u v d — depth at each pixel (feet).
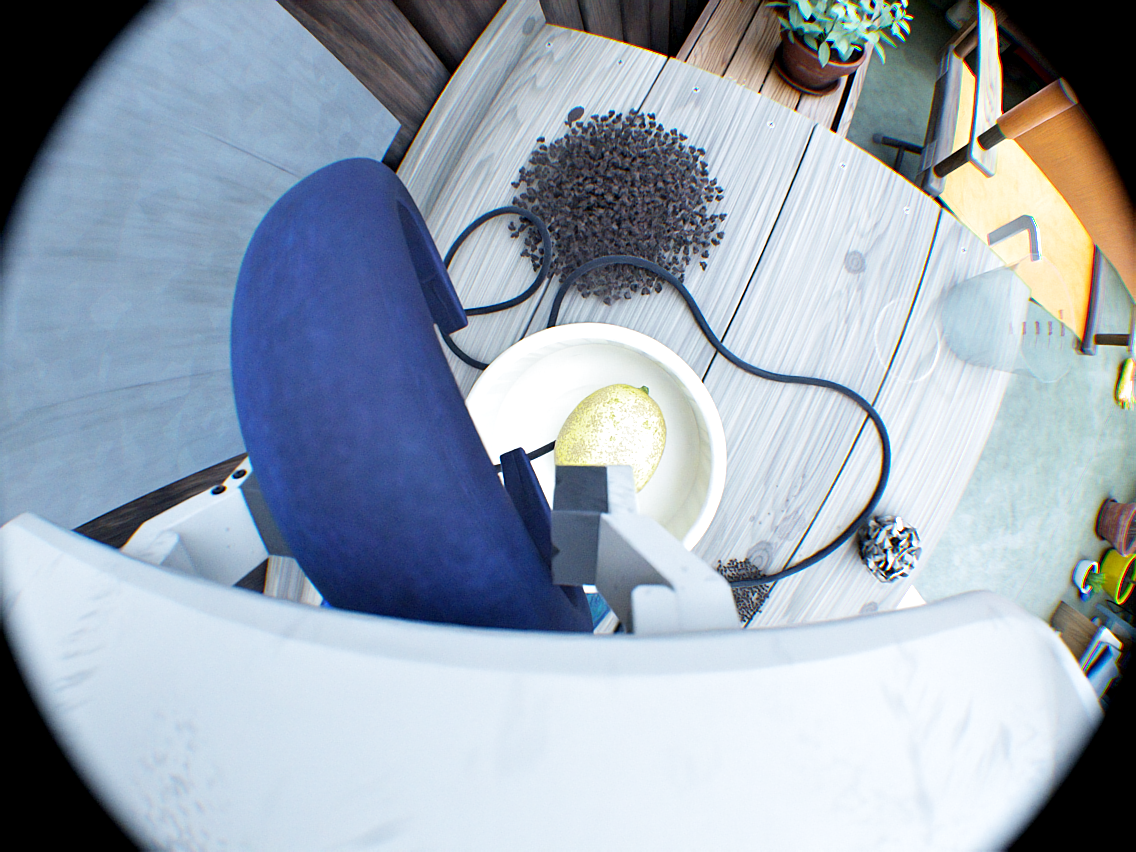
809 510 1.208
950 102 1.694
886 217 1.054
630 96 1.115
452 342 1.271
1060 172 0.985
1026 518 3.350
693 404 1.052
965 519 3.499
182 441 0.614
